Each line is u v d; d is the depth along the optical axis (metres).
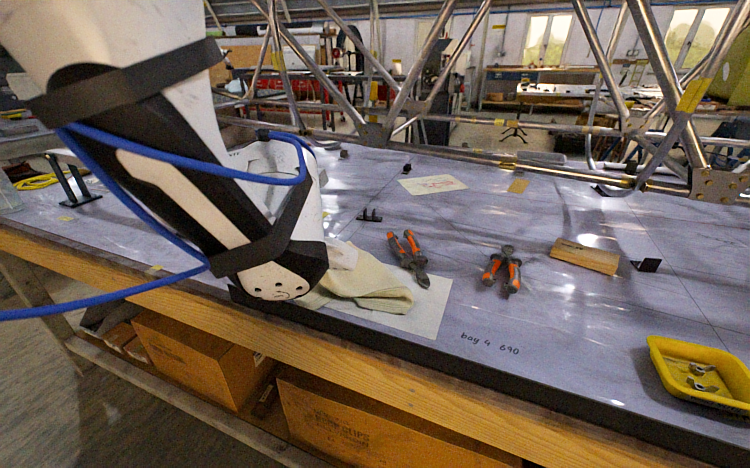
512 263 0.646
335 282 0.585
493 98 7.062
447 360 0.440
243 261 0.247
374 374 0.520
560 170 0.670
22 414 1.266
